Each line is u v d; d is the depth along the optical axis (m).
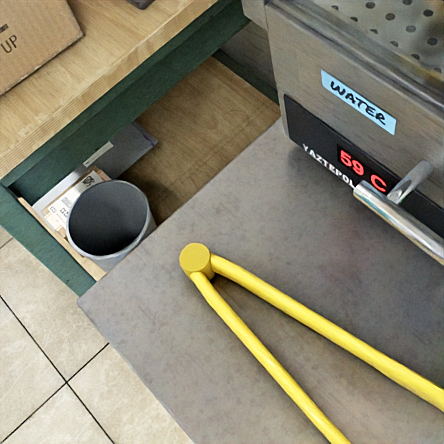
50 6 0.643
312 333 0.464
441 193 0.384
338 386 0.444
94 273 1.281
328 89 0.402
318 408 0.417
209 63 1.482
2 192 0.708
